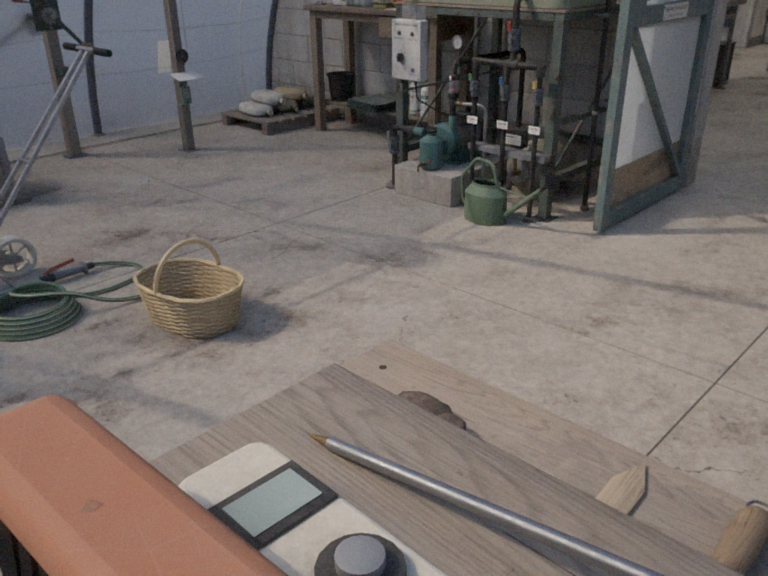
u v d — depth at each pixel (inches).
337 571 8.10
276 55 238.04
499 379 88.86
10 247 116.82
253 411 12.80
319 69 203.04
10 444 7.87
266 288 113.45
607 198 130.04
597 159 149.26
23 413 8.39
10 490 7.26
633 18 117.44
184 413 83.11
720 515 26.12
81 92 199.80
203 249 128.52
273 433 12.22
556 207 146.98
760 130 204.70
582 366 91.40
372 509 10.54
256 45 235.27
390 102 192.19
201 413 83.07
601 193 129.31
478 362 92.55
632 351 94.64
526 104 178.33
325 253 126.21
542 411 32.03
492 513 9.66
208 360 93.76
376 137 202.99
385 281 115.34
